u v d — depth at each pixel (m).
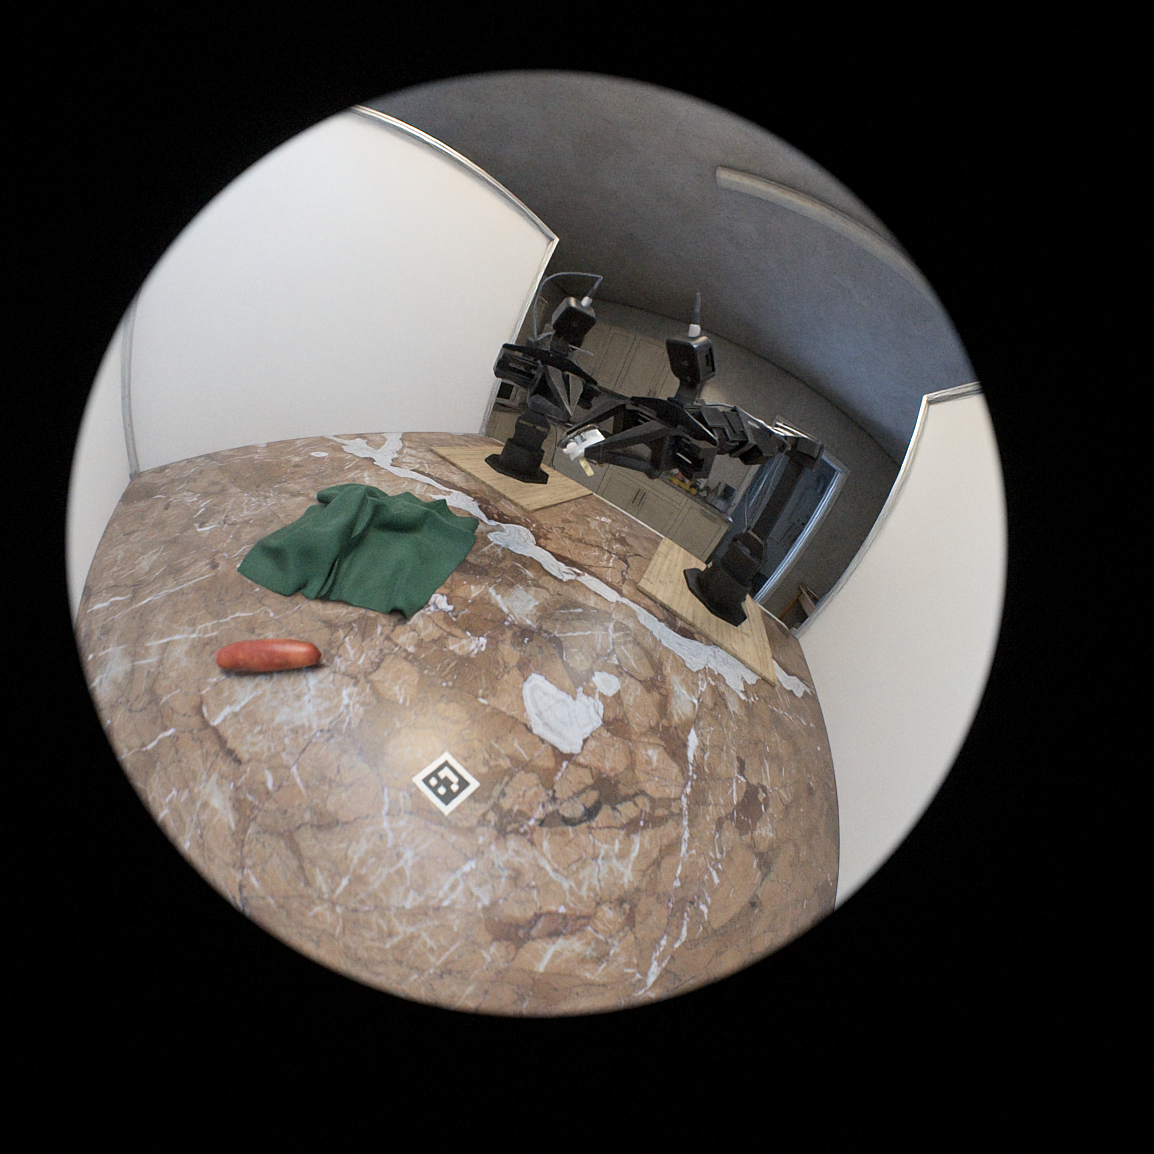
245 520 0.267
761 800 0.175
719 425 0.243
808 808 0.144
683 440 0.218
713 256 0.875
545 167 0.553
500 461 0.801
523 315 0.859
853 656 0.333
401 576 0.302
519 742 0.212
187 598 0.138
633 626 0.415
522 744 0.212
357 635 0.238
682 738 0.255
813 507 2.774
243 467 0.351
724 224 0.555
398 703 0.202
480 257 0.574
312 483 0.411
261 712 0.126
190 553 0.172
